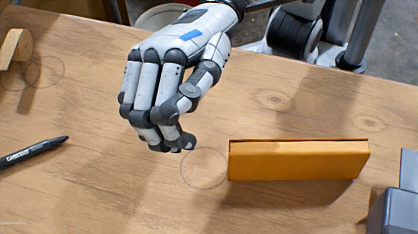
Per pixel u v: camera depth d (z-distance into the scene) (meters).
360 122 0.736
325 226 0.644
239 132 0.731
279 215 0.655
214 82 0.519
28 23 0.872
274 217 0.654
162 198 0.673
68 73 0.803
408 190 0.567
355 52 1.235
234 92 0.773
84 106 0.764
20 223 0.655
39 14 0.885
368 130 0.727
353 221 0.647
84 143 0.726
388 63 1.966
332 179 0.676
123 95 0.560
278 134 0.727
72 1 1.619
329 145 0.615
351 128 0.730
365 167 0.692
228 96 0.769
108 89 0.782
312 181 0.682
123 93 0.563
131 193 0.678
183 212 0.661
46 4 1.461
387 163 0.695
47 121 0.750
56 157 0.713
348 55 1.261
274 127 0.734
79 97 0.774
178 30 0.538
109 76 0.797
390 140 0.717
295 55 1.117
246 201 0.668
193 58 0.515
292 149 0.612
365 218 0.649
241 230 0.644
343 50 1.325
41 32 0.858
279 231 0.642
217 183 0.684
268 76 0.790
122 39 0.843
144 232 0.646
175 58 0.502
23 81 0.796
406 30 2.069
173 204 0.668
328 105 0.755
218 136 0.728
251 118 0.744
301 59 1.134
